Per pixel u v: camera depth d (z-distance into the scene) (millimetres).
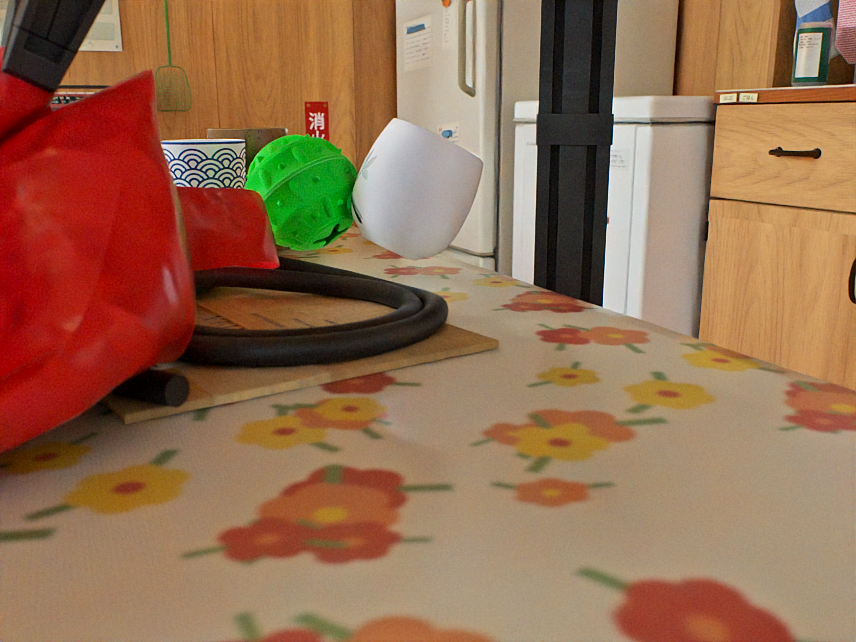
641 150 1798
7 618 174
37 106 307
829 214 1562
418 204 493
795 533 193
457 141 2407
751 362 355
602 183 691
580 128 682
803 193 1610
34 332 252
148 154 298
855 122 1493
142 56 2460
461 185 501
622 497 225
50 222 270
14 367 243
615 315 440
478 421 289
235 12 2544
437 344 372
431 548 199
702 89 2436
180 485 239
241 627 164
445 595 172
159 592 183
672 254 1867
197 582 187
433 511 222
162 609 175
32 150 288
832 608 165
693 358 362
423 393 319
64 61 300
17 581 188
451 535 206
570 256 710
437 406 305
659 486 233
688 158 1826
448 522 214
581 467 250
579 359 362
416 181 491
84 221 271
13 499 230
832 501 213
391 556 196
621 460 255
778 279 1685
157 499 230
